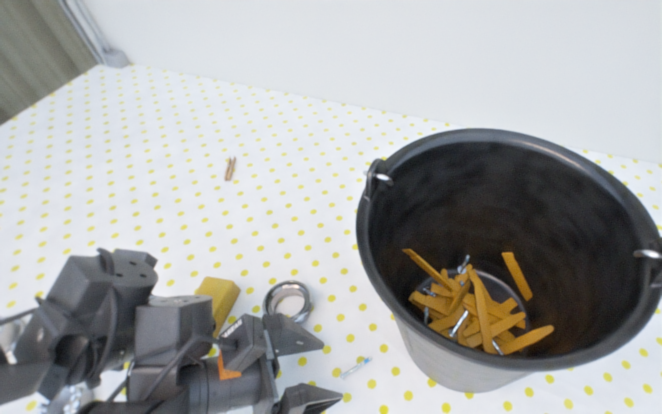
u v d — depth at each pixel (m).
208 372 0.393
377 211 0.416
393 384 0.534
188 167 0.810
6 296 0.613
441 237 0.584
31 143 0.853
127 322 0.368
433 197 0.520
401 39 0.792
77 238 0.688
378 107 0.944
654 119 0.763
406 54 0.814
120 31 1.002
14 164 0.809
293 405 0.399
